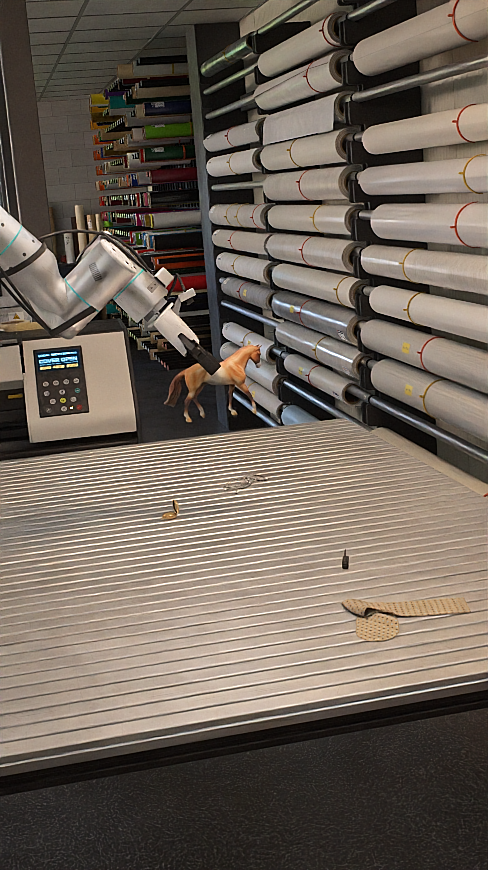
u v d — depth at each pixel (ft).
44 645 6.443
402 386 14.176
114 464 10.633
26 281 7.818
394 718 5.617
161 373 35.586
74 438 12.549
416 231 13.110
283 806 10.378
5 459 11.538
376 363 15.323
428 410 13.436
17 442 12.038
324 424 11.620
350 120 15.206
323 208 16.924
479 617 6.337
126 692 5.756
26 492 9.870
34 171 12.892
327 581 7.096
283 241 19.247
